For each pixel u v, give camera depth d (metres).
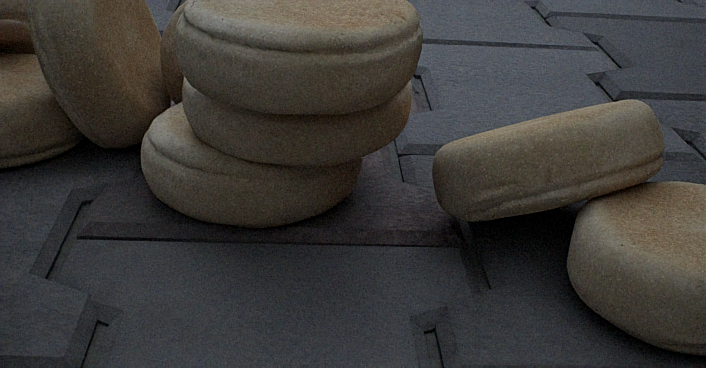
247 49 0.350
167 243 0.407
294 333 0.350
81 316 0.352
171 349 0.336
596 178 0.379
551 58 0.677
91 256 0.394
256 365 0.330
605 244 0.355
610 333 0.359
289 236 0.422
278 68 0.347
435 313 0.369
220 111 0.392
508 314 0.368
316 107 0.355
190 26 0.365
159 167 0.416
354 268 0.396
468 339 0.351
